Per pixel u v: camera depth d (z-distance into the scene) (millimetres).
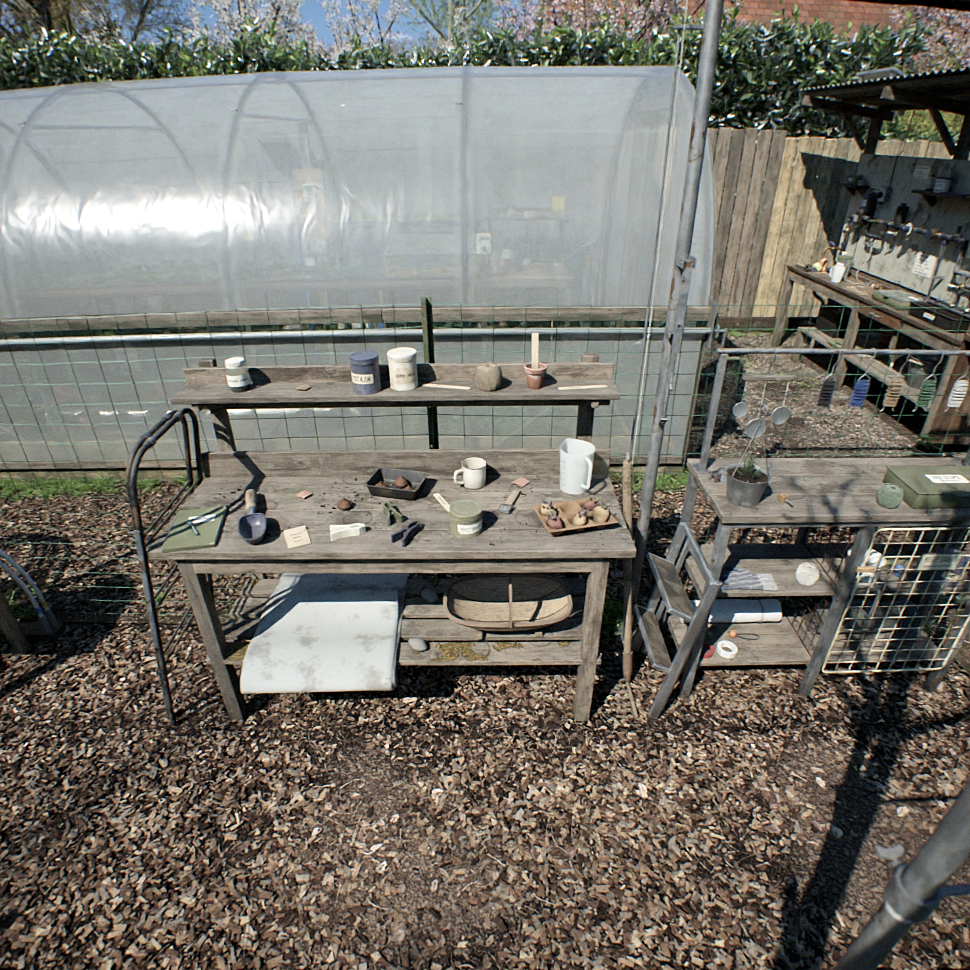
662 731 2073
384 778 1927
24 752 2002
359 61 5630
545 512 1784
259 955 1487
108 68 5603
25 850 1700
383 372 1896
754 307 6126
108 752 2001
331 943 1511
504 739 2048
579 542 1729
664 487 3498
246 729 2108
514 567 1761
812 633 2249
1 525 3229
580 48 5489
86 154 5422
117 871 1664
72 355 3234
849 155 5395
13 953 1461
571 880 1642
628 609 2046
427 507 1901
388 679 1897
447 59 5606
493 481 2038
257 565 1764
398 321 3147
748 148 5385
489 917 1561
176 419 1804
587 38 5591
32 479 3644
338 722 2122
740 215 5680
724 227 5737
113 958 1474
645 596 2692
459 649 2002
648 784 1901
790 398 4661
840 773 1903
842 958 895
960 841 677
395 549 1710
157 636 1865
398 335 3141
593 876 1648
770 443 3987
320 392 1831
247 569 1772
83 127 3725
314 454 2044
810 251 5836
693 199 1629
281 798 1869
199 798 1868
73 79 5717
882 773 1890
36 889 1609
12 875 1632
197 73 5462
